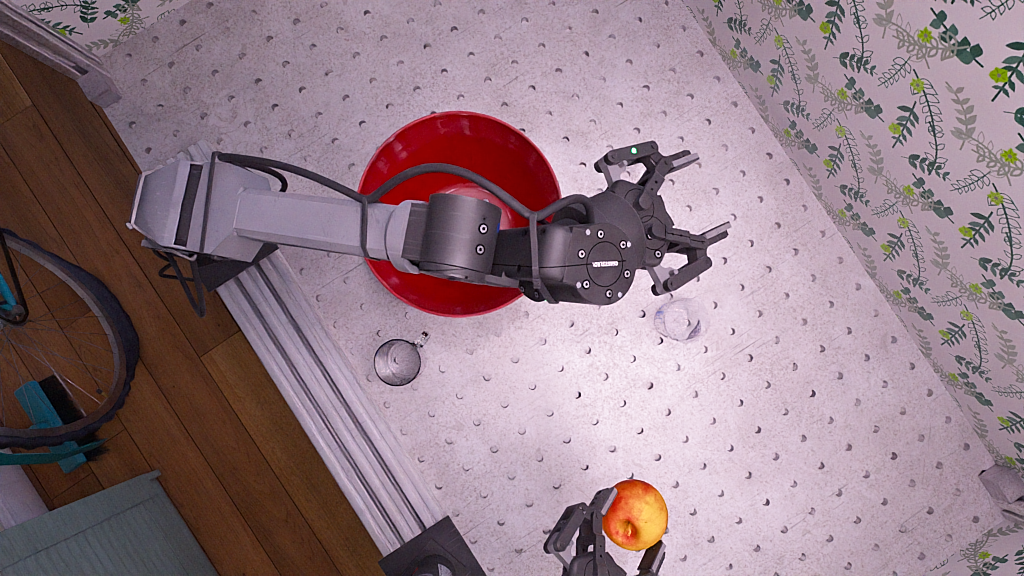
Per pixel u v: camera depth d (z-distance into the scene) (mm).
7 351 1673
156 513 1520
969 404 884
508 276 422
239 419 1666
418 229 415
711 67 939
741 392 914
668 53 940
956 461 909
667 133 934
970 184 650
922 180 709
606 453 910
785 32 773
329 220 450
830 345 918
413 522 875
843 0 659
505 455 909
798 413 913
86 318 1677
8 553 1119
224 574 1643
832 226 927
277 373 886
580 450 910
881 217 816
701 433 911
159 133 933
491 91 937
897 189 756
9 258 1417
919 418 912
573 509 595
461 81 937
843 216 893
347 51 940
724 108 936
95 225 1690
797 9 730
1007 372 771
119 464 1657
